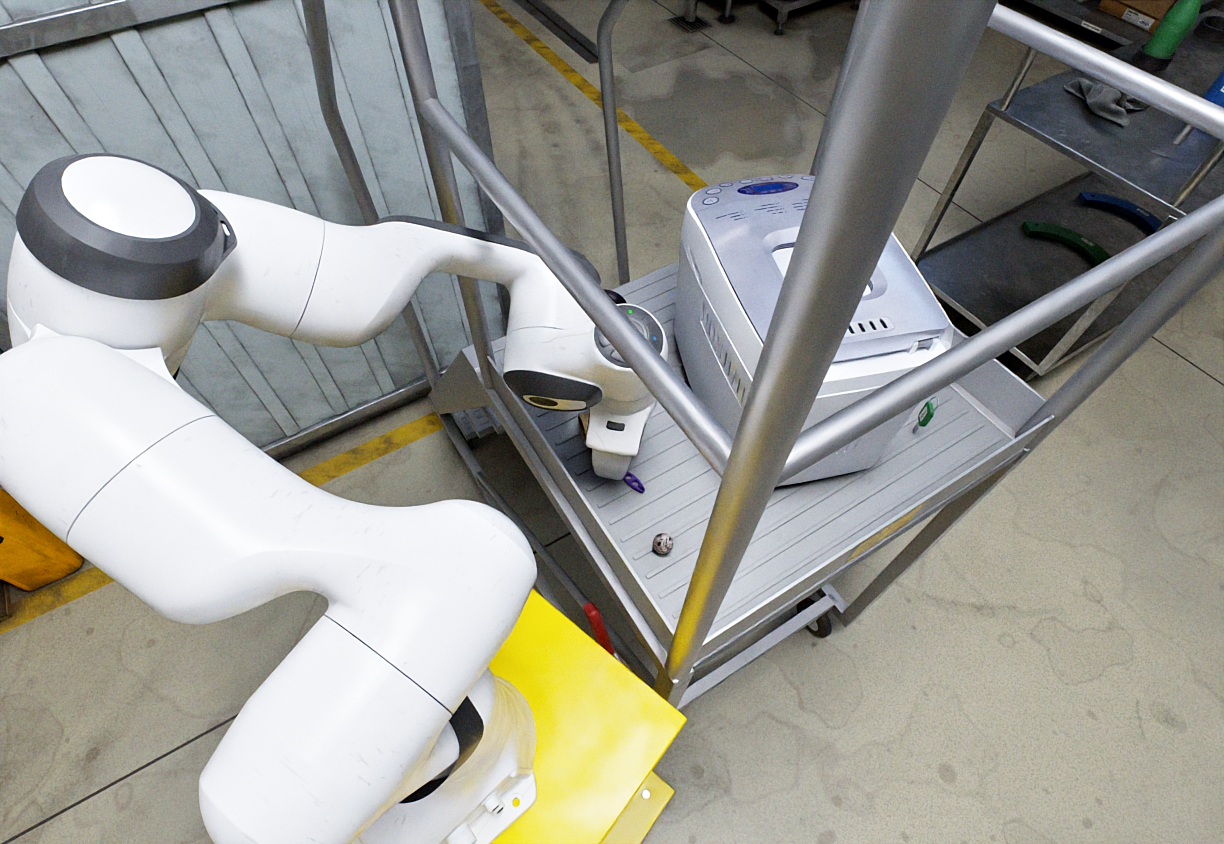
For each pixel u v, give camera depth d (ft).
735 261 2.506
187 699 5.574
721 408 2.799
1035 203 8.218
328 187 4.918
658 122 10.527
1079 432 7.015
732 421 2.701
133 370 1.313
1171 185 5.268
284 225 1.729
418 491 6.703
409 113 4.814
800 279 0.811
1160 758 5.226
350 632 1.329
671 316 3.610
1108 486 6.637
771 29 12.269
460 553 1.410
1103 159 5.479
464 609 1.369
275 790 1.163
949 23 0.543
